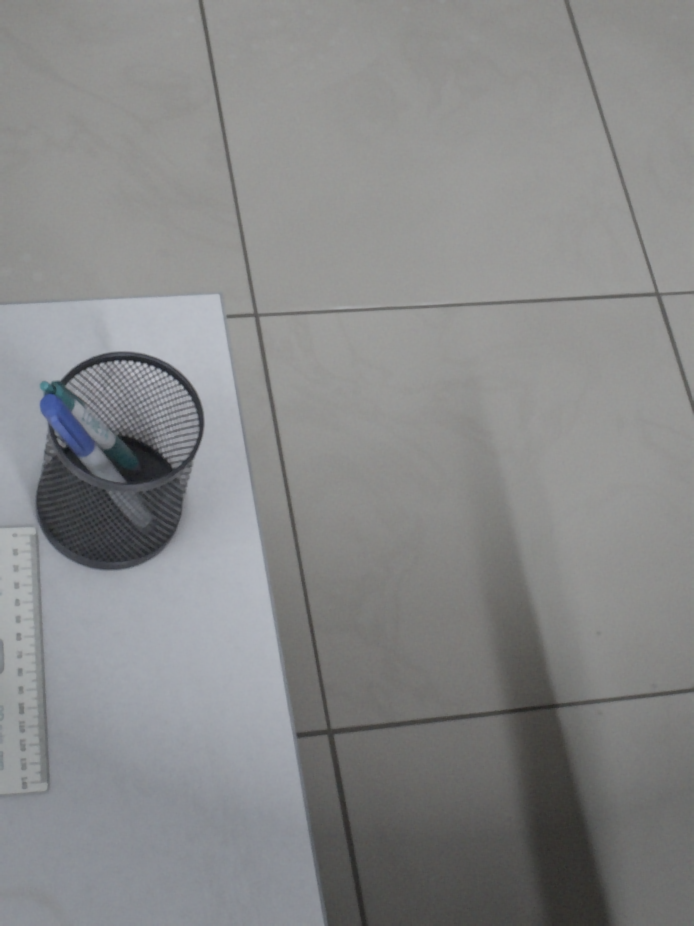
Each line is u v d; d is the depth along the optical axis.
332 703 1.905
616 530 2.084
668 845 1.892
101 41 2.329
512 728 1.929
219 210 2.221
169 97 2.301
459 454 2.099
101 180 2.211
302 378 2.114
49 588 1.115
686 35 2.537
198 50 2.352
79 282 2.126
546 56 2.465
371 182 2.289
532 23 2.493
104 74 2.301
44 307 1.223
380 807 1.855
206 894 1.034
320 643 1.939
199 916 1.026
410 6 2.466
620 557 2.066
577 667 1.982
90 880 1.025
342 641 1.945
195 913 1.027
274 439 2.063
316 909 1.041
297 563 1.985
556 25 2.500
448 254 2.252
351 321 2.170
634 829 1.894
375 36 2.424
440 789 1.877
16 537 1.127
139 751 1.071
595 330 2.232
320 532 2.010
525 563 2.039
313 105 2.339
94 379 1.200
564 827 1.881
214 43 2.364
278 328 2.145
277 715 1.099
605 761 1.929
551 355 2.199
